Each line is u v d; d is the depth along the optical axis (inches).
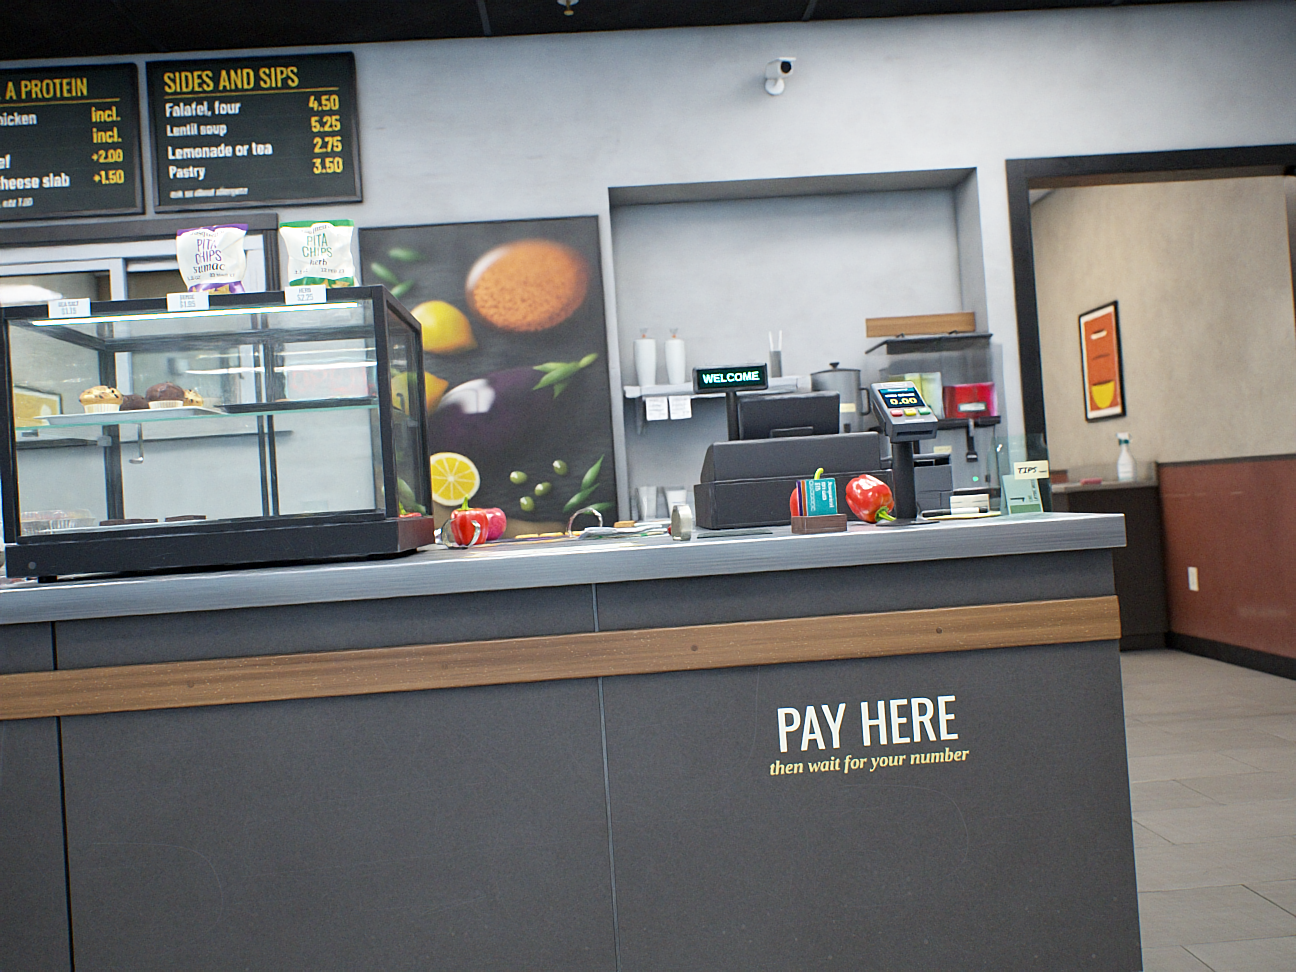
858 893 77.03
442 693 76.18
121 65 169.28
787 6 169.01
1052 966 77.46
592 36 173.50
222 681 74.99
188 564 81.10
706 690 76.90
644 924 76.40
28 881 74.83
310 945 75.48
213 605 73.75
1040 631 77.27
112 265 171.09
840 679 77.28
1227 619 220.91
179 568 93.10
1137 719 177.98
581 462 171.21
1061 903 77.57
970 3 172.32
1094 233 267.12
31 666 75.13
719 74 174.17
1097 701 77.97
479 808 76.12
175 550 81.08
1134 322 250.50
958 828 77.40
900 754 77.34
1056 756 77.77
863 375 186.04
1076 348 281.07
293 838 75.58
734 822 76.79
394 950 75.70
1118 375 257.66
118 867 75.08
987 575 77.84
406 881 75.82
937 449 172.31
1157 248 238.40
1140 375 249.35
